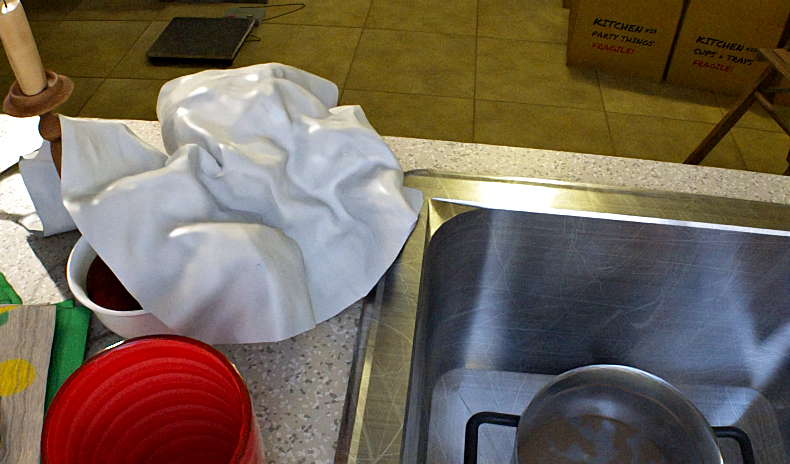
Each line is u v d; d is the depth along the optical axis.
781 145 2.074
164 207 0.345
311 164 0.405
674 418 0.506
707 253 0.474
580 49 2.307
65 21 2.596
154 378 0.277
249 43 2.433
